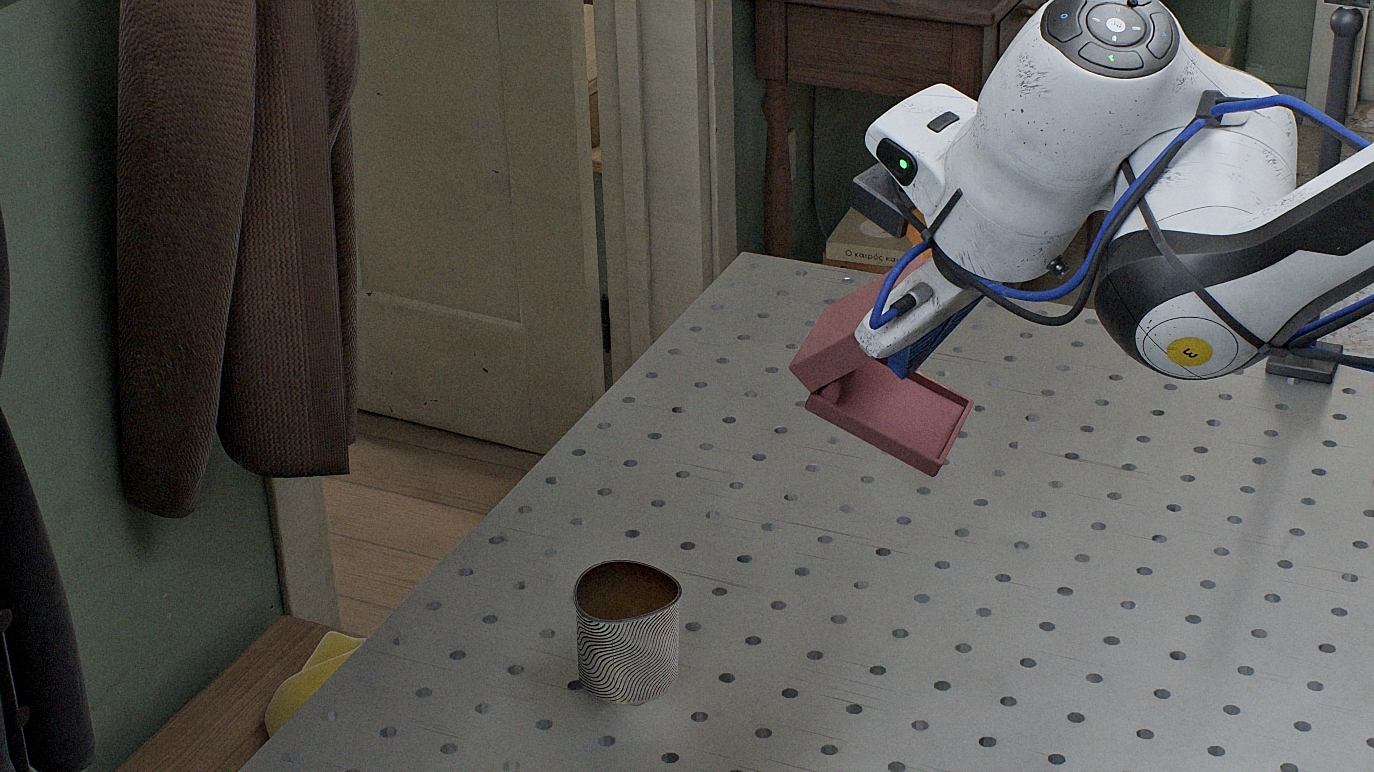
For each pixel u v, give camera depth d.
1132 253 1.108
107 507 1.978
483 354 3.353
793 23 3.084
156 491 1.959
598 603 1.612
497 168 3.184
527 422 3.375
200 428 1.915
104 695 2.027
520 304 3.274
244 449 1.984
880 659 1.613
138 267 1.857
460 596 1.703
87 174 1.867
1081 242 4.029
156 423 1.924
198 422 1.911
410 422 3.508
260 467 1.988
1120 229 1.136
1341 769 1.486
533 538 1.774
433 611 1.686
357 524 3.241
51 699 1.678
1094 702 1.560
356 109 3.256
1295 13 4.403
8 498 1.601
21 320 1.824
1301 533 1.753
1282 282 1.078
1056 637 1.631
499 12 3.047
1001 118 1.149
